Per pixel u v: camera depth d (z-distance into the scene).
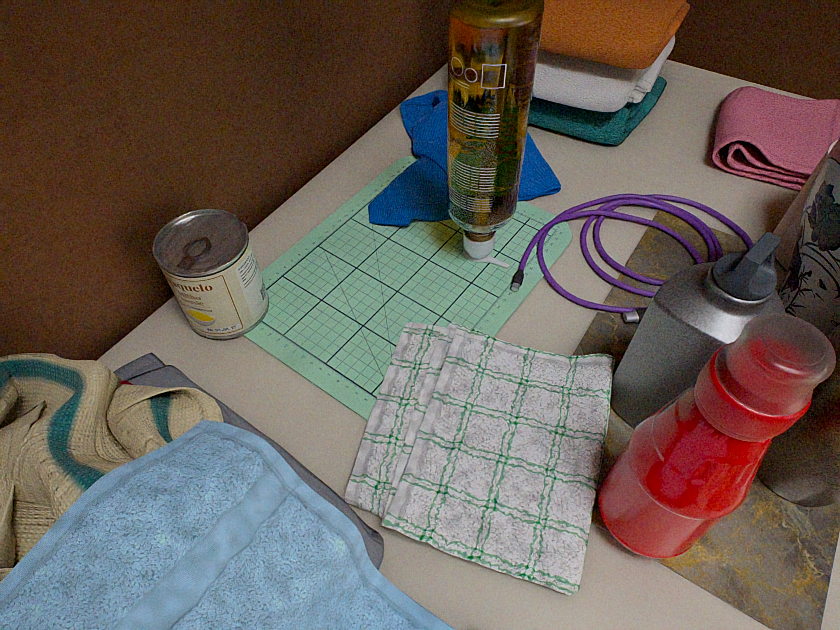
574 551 0.388
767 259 0.347
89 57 0.401
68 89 0.399
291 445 0.453
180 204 0.523
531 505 0.408
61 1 0.373
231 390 0.483
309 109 0.616
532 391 0.463
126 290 0.514
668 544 0.361
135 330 0.522
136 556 0.277
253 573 0.299
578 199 0.627
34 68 0.376
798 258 0.412
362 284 0.551
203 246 0.466
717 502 0.312
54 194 0.422
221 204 0.566
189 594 0.278
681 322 0.362
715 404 0.272
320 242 0.585
